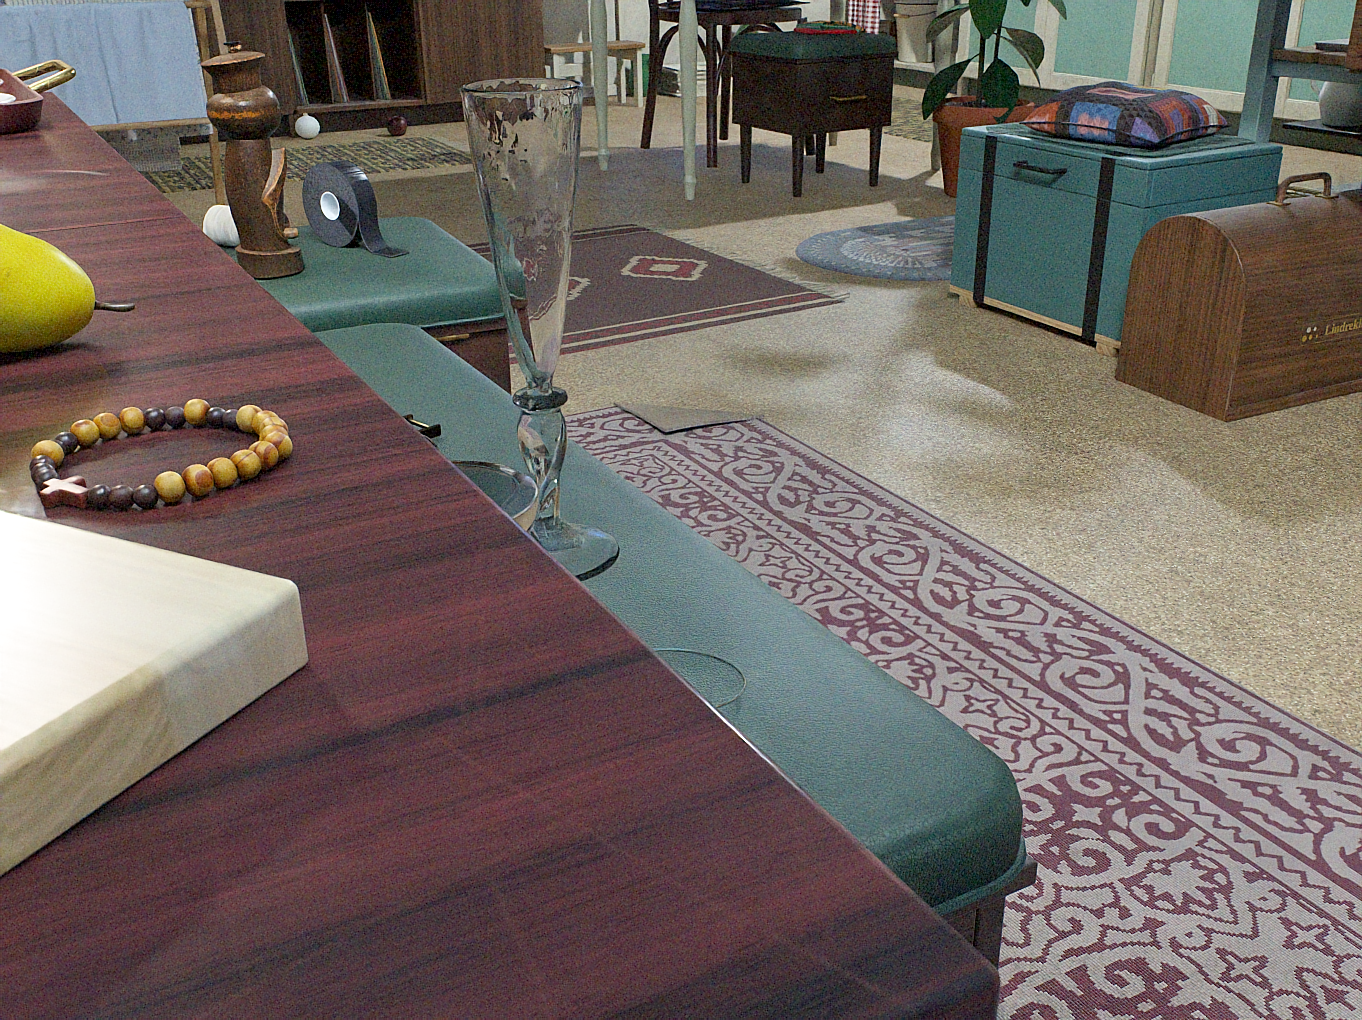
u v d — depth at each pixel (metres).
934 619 1.511
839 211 3.587
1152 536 1.718
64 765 0.219
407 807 0.227
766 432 2.059
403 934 0.199
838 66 3.673
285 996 0.188
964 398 2.209
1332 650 1.451
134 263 0.586
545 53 5.338
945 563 1.640
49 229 0.653
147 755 0.235
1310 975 1.005
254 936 0.199
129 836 0.221
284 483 0.357
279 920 0.202
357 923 0.201
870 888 0.207
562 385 2.293
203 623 0.247
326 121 4.964
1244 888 1.094
